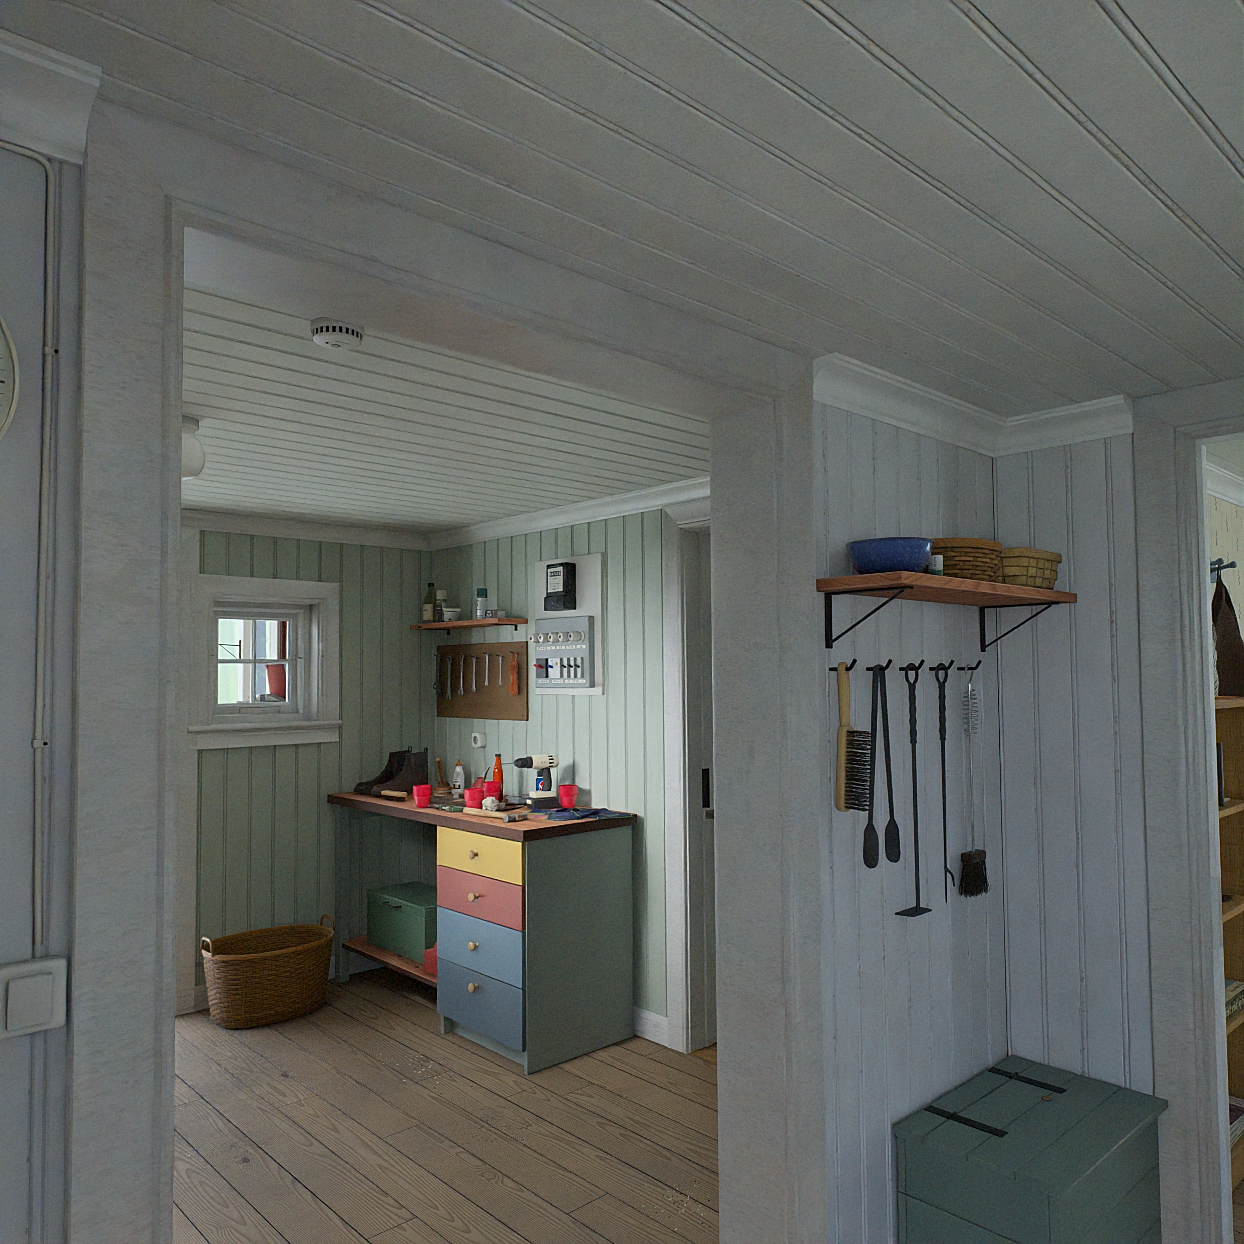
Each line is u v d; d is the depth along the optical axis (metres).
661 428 2.798
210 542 4.177
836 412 1.903
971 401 2.120
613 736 3.897
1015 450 2.306
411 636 4.839
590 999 3.580
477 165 1.123
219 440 2.894
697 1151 2.820
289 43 0.904
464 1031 3.728
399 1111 3.096
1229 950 2.842
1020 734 2.291
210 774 4.140
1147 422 2.087
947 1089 2.098
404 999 4.172
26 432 0.944
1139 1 0.857
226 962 3.814
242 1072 3.415
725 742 1.827
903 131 1.060
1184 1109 2.005
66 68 0.922
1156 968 2.047
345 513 4.201
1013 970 2.290
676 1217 2.479
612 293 1.473
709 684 3.696
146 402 1.008
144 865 0.988
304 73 0.950
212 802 4.141
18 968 0.901
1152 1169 1.996
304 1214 2.507
